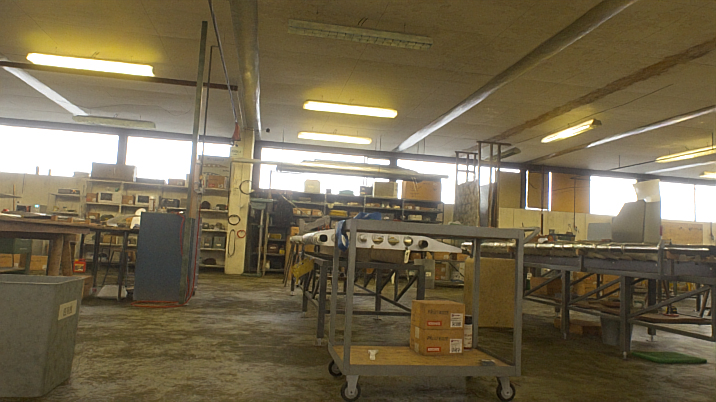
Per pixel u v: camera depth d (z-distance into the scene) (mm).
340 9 5294
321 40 6085
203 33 5725
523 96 7829
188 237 5523
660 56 6059
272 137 11984
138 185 11650
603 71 6597
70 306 2470
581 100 7887
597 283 5498
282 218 11607
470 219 11296
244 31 5955
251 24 5752
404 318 5366
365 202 12133
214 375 2740
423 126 10135
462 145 11675
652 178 14360
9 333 2217
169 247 5783
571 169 13919
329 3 5176
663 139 10102
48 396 2250
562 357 3740
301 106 9155
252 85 8021
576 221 13713
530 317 6035
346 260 4443
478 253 3083
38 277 2607
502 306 5080
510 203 13626
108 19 5817
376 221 2451
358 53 6457
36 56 6641
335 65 6933
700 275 3322
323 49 6390
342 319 5053
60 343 2393
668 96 7531
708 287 3128
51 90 8941
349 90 8057
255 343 3649
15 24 6129
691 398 2795
